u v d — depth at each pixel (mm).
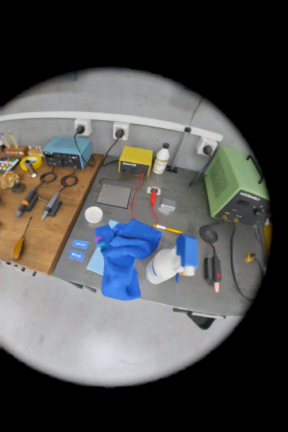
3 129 806
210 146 579
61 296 1189
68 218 585
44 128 765
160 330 1053
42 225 567
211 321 1017
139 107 576
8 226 565
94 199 638
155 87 487
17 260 491
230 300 416
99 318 1105
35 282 1245
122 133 629
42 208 612
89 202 629
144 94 524
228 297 422
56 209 587
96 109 625
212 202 587
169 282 455
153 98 529
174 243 527
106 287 423
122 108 597
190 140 638
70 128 738
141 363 931
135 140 717
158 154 655
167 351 969
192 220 581
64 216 590
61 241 533
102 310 1137
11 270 1295
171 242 530
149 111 580
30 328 1049
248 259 479
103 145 787
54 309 1134
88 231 553
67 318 1101
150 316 1110
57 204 597
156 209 609
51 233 549
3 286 1214
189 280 457
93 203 626
